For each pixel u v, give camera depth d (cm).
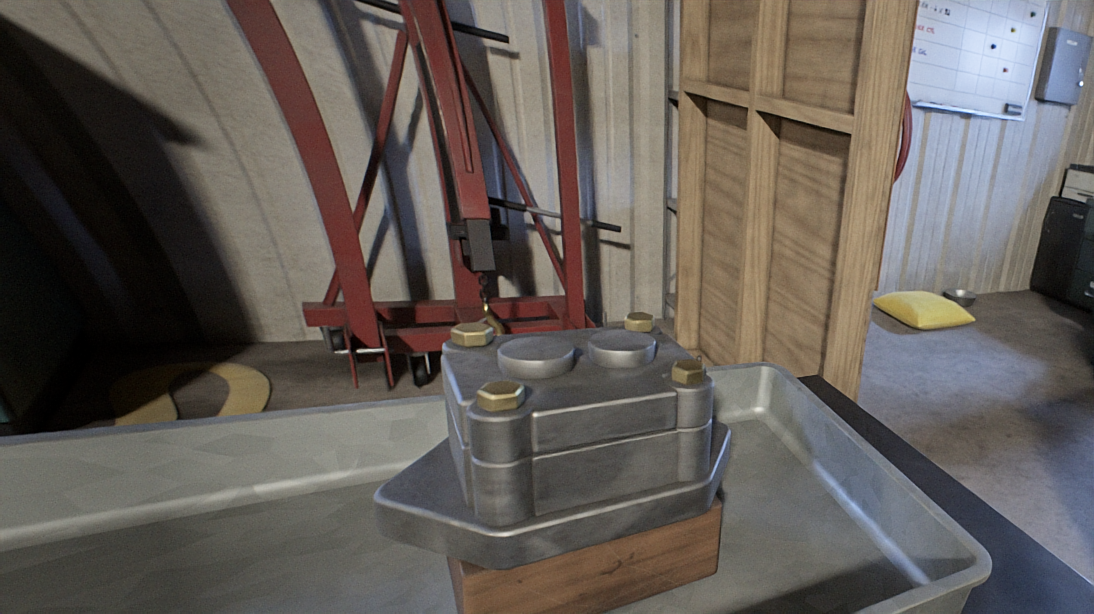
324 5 211.2
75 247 210.0
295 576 29.5
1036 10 371.4
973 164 387.7
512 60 235.4
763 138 193.7
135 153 207.2
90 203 209.6
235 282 221.6
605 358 27.5
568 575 26.8
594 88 252.5
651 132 270.6
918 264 390.6
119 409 190.1
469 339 27.2
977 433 243.0
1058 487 215.8
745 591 31.2
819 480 40.8
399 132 225.6
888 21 144.5
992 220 415.9
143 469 32.1
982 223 413.7
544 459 24.4
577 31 243.0
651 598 30.0
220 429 32.5
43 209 206.5
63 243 209.2
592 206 267.7
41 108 203.1
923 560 33.6
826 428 41.2
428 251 241.0
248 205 216.7
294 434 33.6
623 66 255.8
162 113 206.7
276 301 226.5
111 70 202.5
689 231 246.4
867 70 146.2
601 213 270.4
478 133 236.6
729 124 221.5
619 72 255.7
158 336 222.1
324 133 181.6
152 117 206.5
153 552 30.8
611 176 267.9
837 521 37.3
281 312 228.0
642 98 265.5
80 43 200.3
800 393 43.9
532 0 233.1
